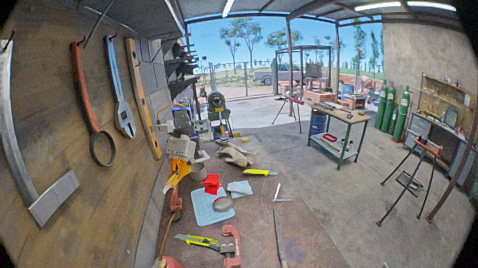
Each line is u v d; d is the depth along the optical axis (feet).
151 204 1.854
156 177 2.318
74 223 0.488
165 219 1.955
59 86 0.522
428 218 1.781
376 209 3.688
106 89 1.139
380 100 8.611
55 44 0.389
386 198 3.884
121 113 1.347
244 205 2.152
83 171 0.730
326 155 7.564
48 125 0.440
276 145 9.290
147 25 1.768
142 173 1.728
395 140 7.148
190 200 2.323
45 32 0.252
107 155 1.080
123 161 1.342
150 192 1.930
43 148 0.387
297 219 1.774
